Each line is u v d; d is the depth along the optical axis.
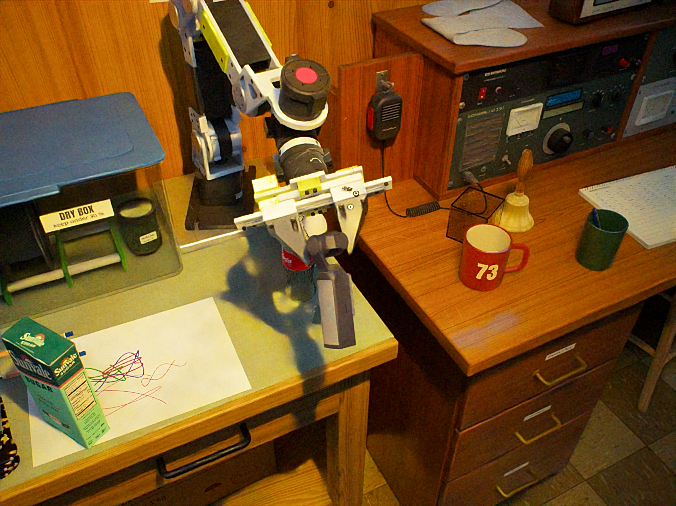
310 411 0.986
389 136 1.157
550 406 1.218
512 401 1.116
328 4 1.209
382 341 0.934
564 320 0.982
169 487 1.174
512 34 1.136
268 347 0.921
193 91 0.999
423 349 1.116
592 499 1.525
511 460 1.301
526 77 1.152
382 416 1.435
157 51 1.108
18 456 0.772
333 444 1.132
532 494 1.535
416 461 1.317
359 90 1.107
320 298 0.709
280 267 1.065
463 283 1.044
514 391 1.094
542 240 1.145
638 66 1.287
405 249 1.122
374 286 1.243
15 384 0.865
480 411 1.077
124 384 0.865
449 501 1.275
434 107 1.151
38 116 0.986
